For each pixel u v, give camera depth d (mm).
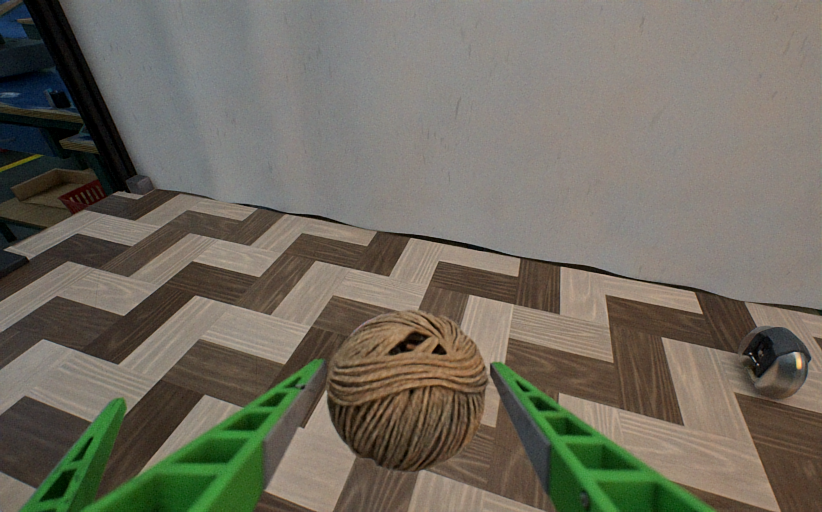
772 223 437
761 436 355
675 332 454
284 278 527
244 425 111
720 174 428
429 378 143
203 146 633
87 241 594
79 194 1853
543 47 413
